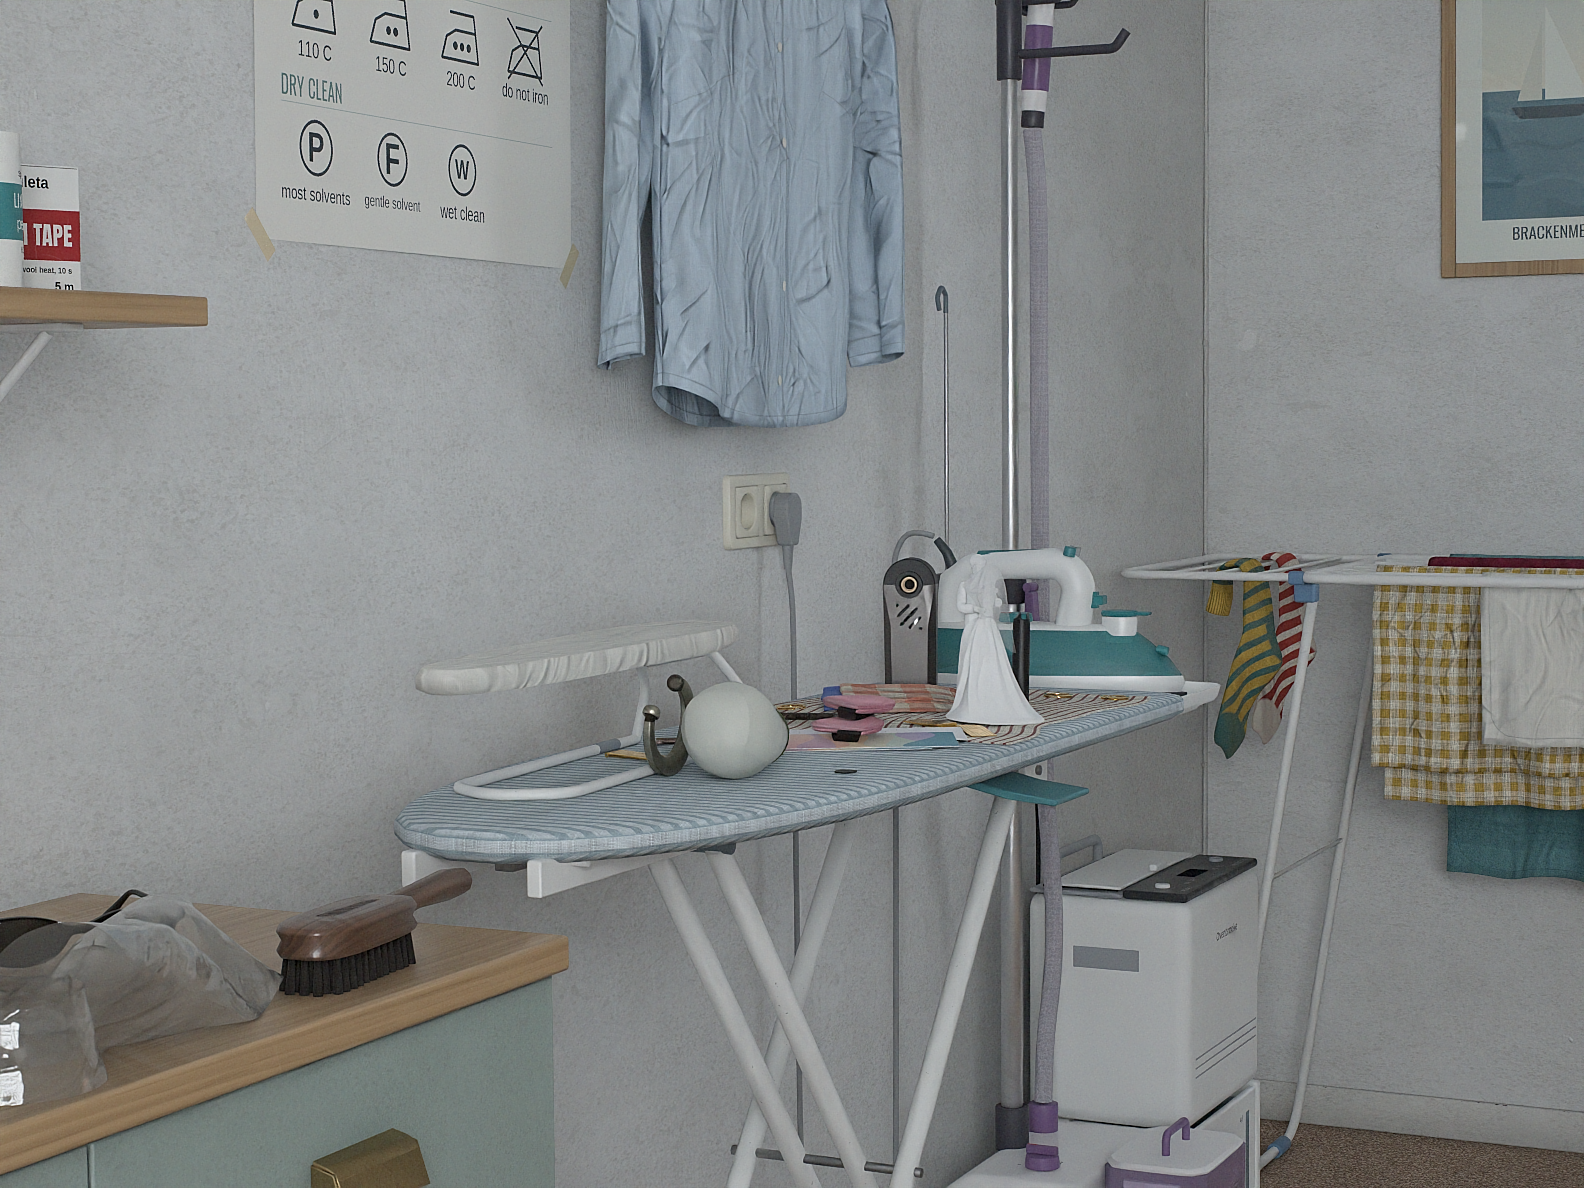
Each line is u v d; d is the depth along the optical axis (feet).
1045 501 11.405
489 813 6.615
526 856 6.323
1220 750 14.967
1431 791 13.213
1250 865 12.511
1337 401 14.569
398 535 7.972
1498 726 12.516
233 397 7.269
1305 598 12.772
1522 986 14.332
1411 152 14.319
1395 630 13.118
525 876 8.643
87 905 6.507
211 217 7.170
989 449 12.056
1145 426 13.941
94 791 6.806
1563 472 14.081
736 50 9.056
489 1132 5.871
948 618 9.992
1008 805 8.647
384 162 7.857
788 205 9.480
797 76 9.506
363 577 7.819
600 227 8.978
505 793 6.812
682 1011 9.602
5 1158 4.483
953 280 11.651
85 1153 4.708
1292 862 14.829
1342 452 14.574
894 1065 10.271
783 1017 7.647
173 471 7.053
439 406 8.150
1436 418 14.347
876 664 11.021
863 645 10.904
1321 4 14.478
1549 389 14.087
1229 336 14.804
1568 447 14.063
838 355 9.798
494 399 8.422
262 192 7.358
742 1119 10.037
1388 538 14.495
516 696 8.573
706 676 9.711
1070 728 8.312
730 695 7.066
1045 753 8.054
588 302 8.919
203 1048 5.028
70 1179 4.675
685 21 8.775
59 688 6.683
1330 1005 14.785
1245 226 14.729
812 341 9.662
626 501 9.170
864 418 10.868
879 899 11.096
